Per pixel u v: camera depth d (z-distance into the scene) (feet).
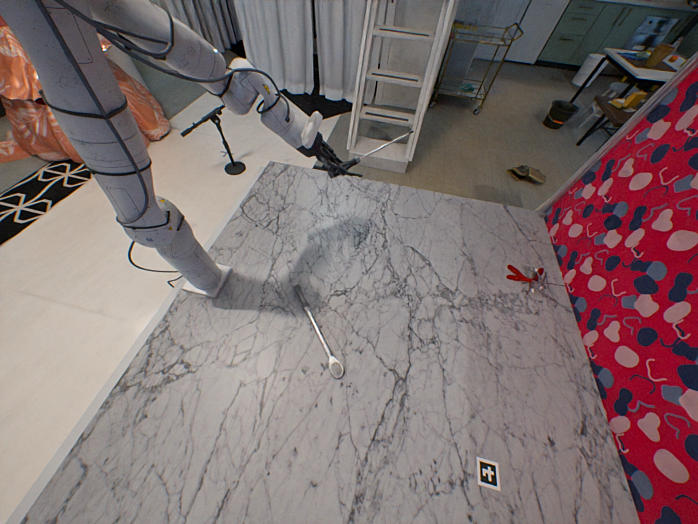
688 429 1.614
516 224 3.369
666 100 2.190
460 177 8.095
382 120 7.514
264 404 2.046
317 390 2.123
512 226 3.344
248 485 1.763
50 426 3.936
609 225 2.467
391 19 8.412
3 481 3.556
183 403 2.023
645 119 2.339
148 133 8.121
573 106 9.894
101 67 1.040
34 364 4.421
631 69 7.777
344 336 2.396
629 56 8.386
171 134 8.692
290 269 2.795
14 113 6.753
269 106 1.782
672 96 2.148
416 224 3.281
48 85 0.983
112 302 5.138
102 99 1.094
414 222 3.300
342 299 2.616
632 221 2.254
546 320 2.591
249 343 2.316
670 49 7.375
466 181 7.991
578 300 2.630
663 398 1.771
